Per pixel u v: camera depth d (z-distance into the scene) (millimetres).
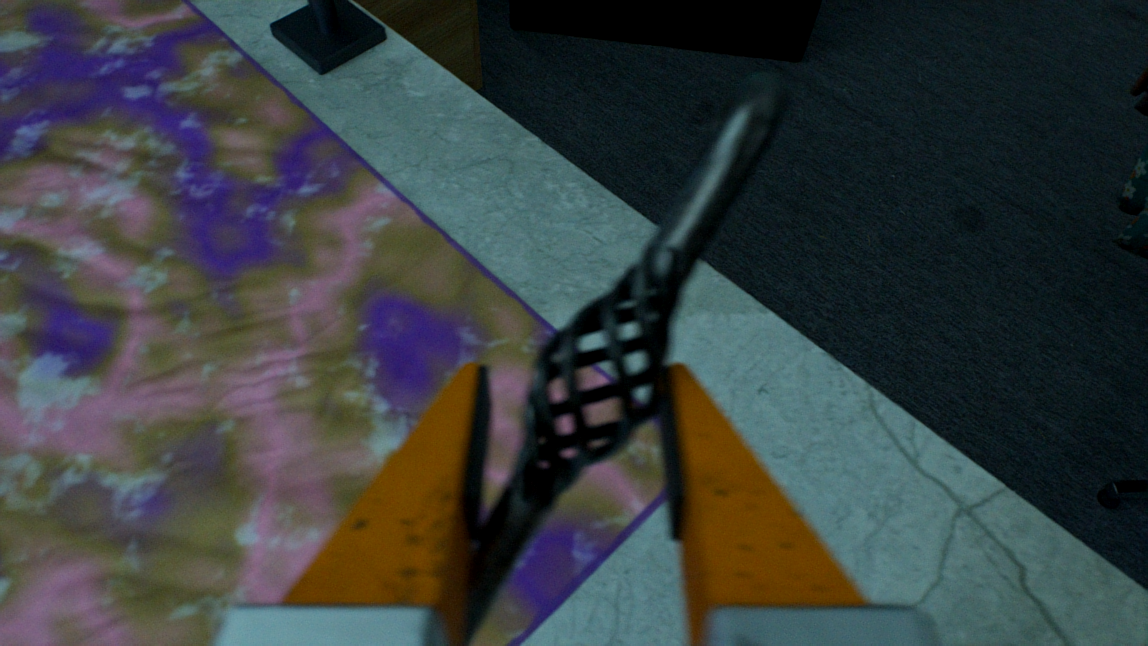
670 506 139
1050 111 1936
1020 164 1835
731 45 1968
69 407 423
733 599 110
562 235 501
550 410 140
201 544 388
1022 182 1804
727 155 143
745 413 440
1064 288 1648
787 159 1810
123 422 420
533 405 146
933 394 1499
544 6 1939
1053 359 1553
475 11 1597
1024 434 1463
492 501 406
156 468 407
